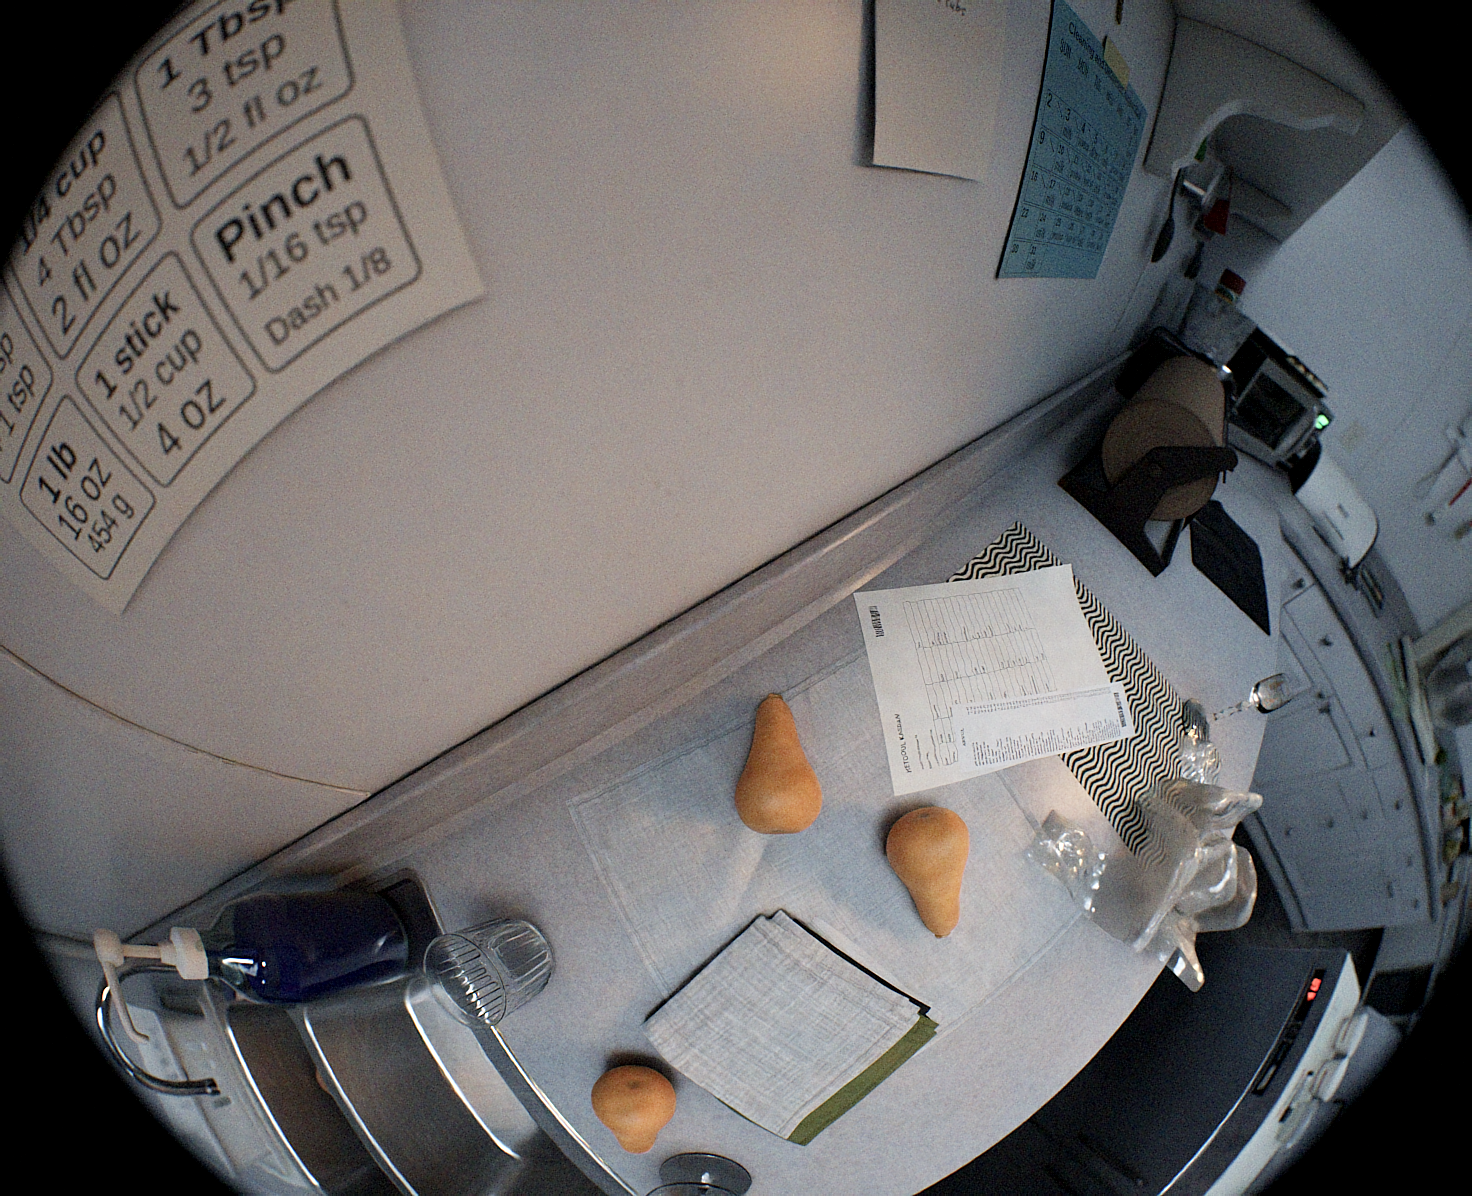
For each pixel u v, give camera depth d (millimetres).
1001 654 360
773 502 262
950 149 107
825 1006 192
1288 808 473
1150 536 437
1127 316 454
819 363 189
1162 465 329
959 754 312
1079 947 191
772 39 54
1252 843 621
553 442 139
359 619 127
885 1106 133
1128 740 292
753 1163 100
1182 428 296
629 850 281
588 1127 116
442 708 203
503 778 280
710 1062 163
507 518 149
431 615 154
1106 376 555
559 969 216
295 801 152
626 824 294
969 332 238
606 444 155
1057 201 161
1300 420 394
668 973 221
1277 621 328
